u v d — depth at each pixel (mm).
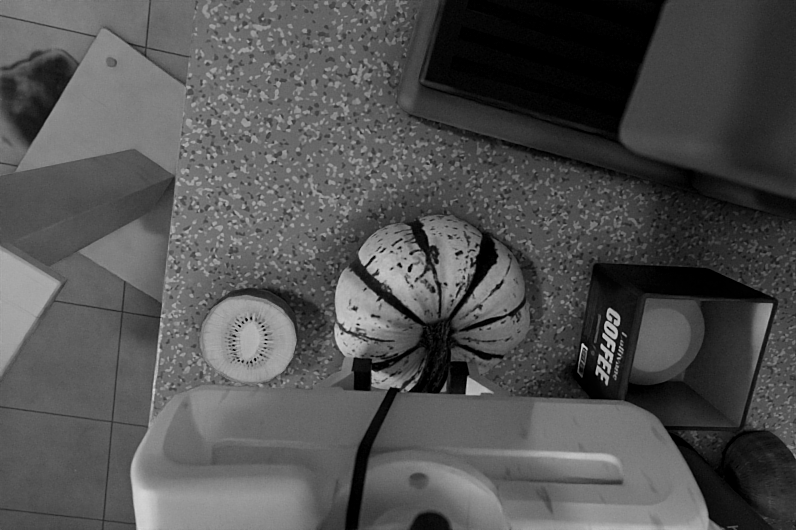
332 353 347
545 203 331
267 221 321
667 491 172
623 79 271
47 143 1135
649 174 298
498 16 259
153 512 163
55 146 1138
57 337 1263
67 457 1349
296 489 158
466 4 257
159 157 1159
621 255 344
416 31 273
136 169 1050
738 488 359
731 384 322
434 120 288
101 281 1235
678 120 78
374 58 301
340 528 171
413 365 278
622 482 177
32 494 1370
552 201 330
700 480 326
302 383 351
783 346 371
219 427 200
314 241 326
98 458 1356
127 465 1368
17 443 1329
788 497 339
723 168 76
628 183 331
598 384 328
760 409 383
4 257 379
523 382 363
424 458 165
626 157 292
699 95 75
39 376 1286
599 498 169
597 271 336
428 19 267
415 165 318
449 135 315
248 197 316
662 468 183
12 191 687
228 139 306
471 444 194
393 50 300
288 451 191
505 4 258
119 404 1321
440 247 272
